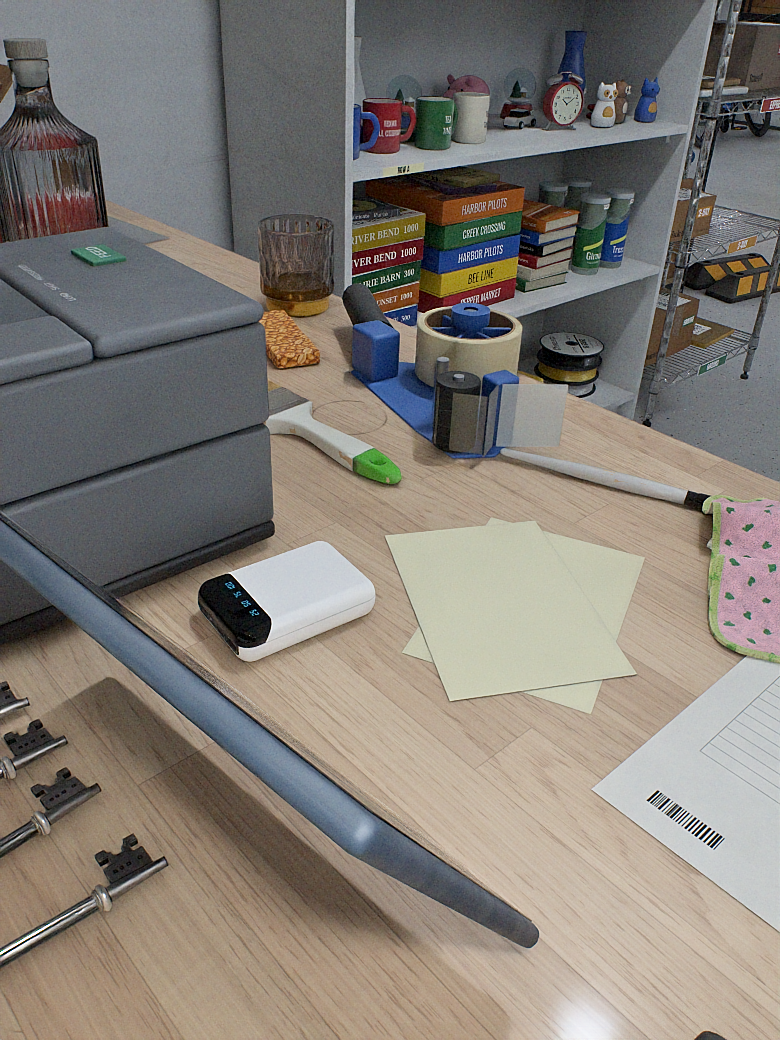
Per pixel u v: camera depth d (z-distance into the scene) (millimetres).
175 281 498
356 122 1665
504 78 2296
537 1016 313
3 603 449
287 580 492
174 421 468
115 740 417
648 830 382
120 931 335
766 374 3176
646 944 337
